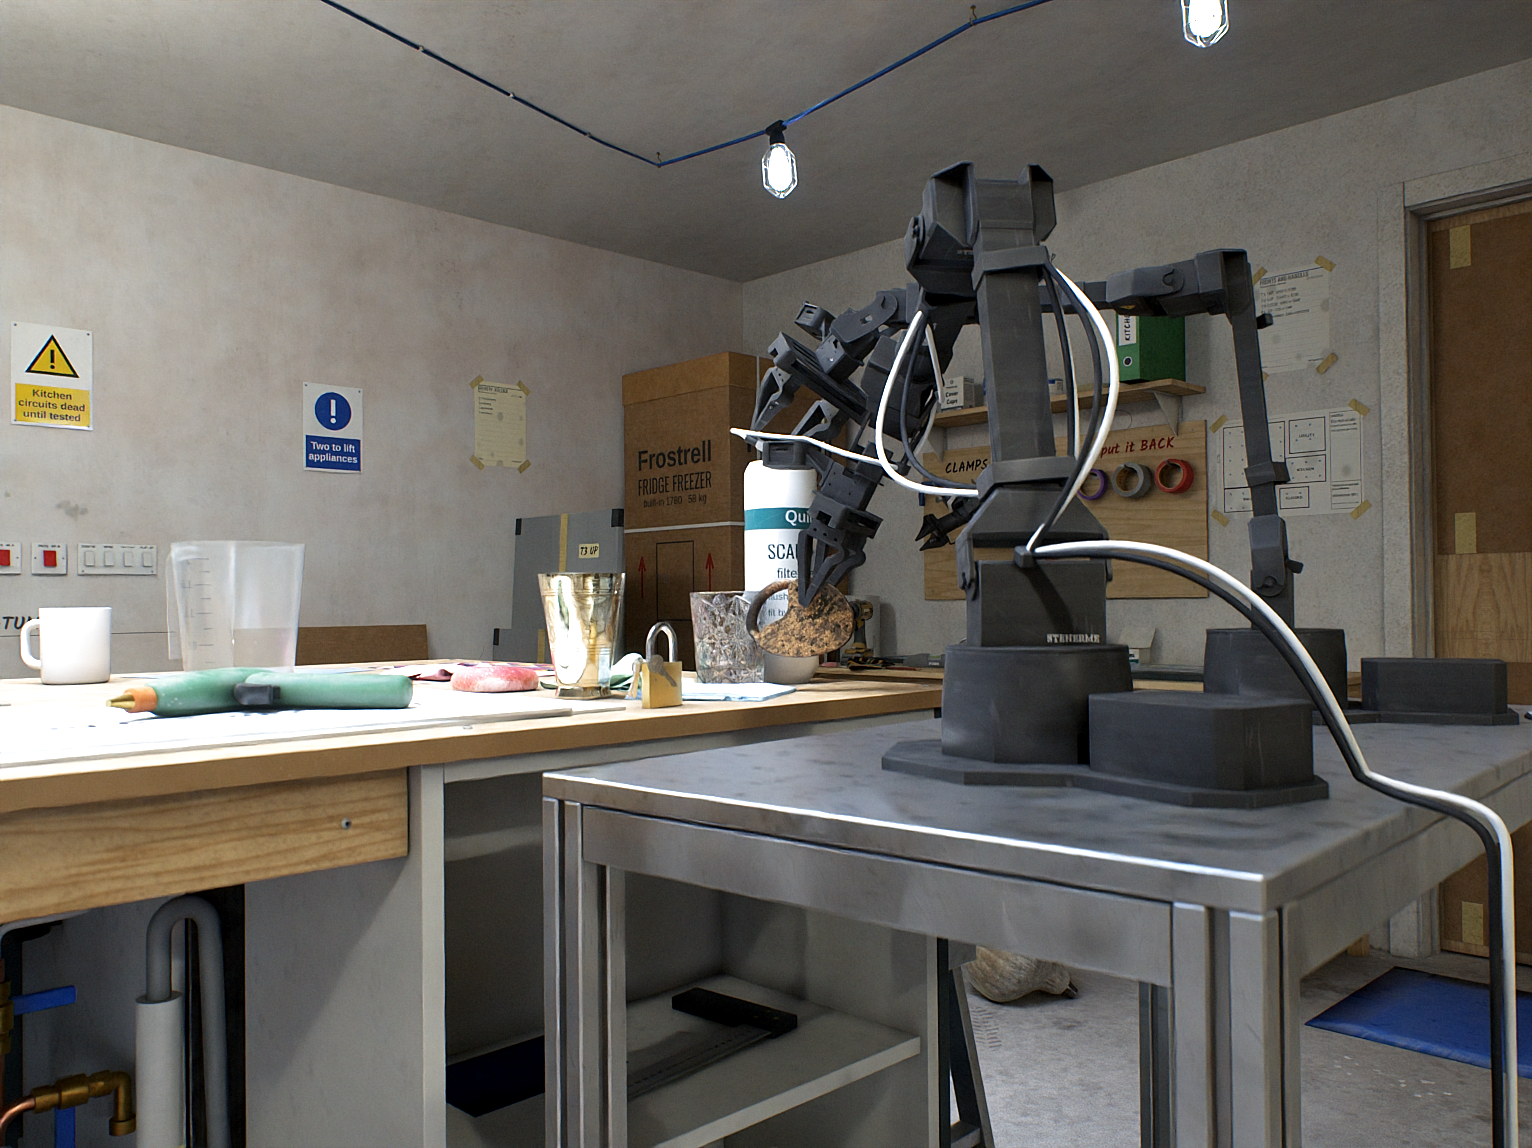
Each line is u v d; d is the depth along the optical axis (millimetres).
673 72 3090
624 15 2787
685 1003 1355
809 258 4786
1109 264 3908
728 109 3327
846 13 2789
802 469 1290
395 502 4019
